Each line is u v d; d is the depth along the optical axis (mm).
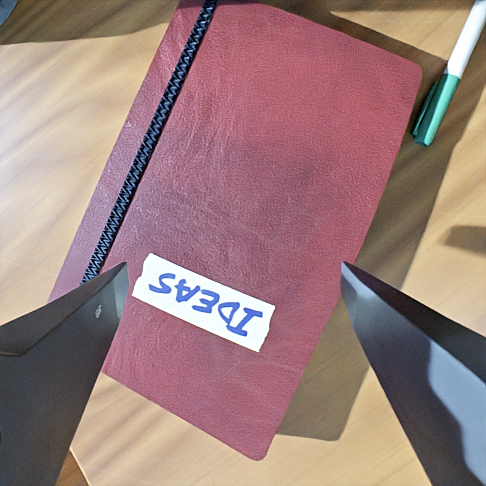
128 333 153
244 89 163
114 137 185
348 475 140
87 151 186
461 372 54
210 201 157
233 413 139
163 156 164
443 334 61
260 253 150
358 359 147
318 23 177
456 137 156
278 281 146
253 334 144
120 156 167
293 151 154
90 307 87
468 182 151
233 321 146
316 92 157
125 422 159
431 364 60
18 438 58
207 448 151
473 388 51
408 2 170
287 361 139
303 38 162
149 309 153
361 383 145
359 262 155
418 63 165
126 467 155
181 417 142
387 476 137
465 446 54
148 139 166
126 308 155
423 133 151
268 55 163
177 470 151
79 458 160
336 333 151
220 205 156
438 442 60
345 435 142
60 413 71
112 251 160
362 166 148
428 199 154
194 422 141
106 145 185
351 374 146
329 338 151
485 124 154
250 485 145
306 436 145
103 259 160
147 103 169
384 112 150
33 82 198
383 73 153
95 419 162
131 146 167
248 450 135
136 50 191
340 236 145
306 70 159
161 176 162
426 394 62
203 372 144
